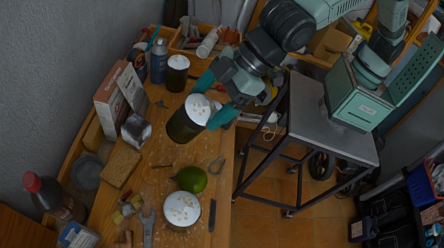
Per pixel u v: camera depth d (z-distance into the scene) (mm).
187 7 1232
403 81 592
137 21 845
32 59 287
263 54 313
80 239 261
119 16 650
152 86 698
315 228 1338
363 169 789
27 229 240
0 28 175
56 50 362
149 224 407
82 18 432
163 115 632
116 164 456
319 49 1095
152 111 629
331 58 1128
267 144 1768
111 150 547
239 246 1145
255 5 1379
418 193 1009
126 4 668
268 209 1371
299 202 1249
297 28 280
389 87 663
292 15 284
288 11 286
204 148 597
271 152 833
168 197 369
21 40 241
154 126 596
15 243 189
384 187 1303
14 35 217
